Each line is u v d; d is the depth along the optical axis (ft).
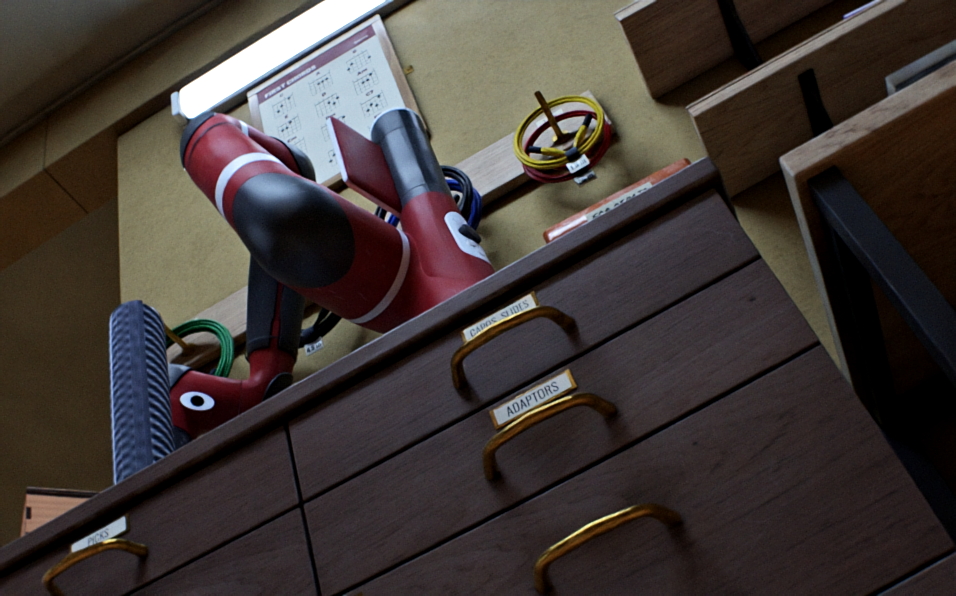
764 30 5.585
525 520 2.705
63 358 10.668
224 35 8.132
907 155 3.051
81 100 8.620
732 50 5.622
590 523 2.454
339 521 2.965
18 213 8.405
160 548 3.201
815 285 4.581
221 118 5.025
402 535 2.843
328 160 6.629
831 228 3.049
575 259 3.178
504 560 2.661
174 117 7.582
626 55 6.069
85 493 3.895
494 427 2.927
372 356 3.257
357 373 3.260
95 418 11.357
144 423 3.932
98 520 3.402
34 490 3.808
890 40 4.659
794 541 2.355
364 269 4.233
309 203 4.094
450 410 3.031
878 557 2.243
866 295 3.287
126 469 3.782
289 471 3.160
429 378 3.139
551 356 2.988
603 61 6.125
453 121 6.398
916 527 2.243
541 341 3.037
